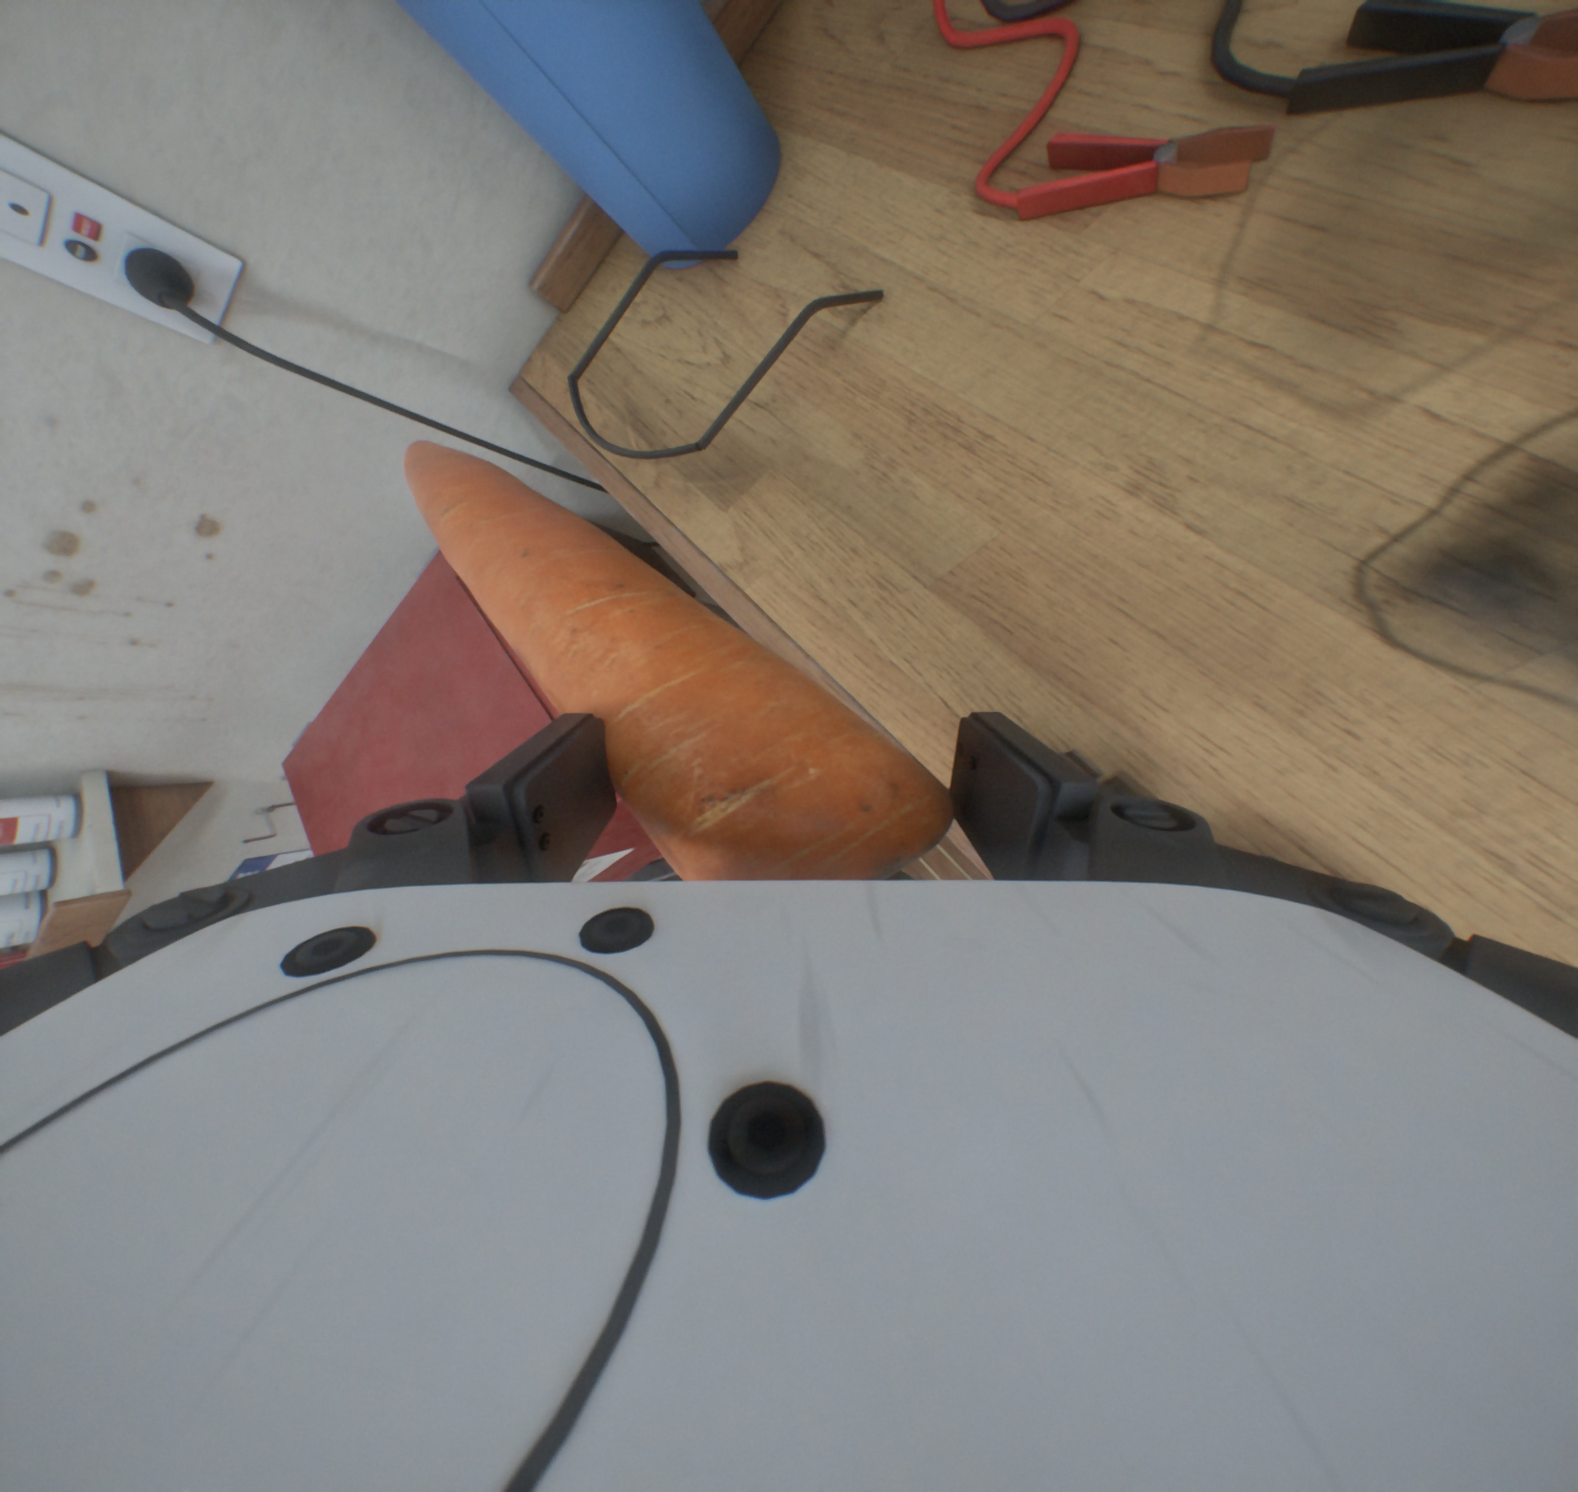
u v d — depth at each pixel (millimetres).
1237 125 220
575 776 97
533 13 237
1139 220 235
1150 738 224
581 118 276
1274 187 213
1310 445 203
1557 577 171
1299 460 205
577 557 136
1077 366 245
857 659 292
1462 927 178
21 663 490
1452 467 184
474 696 472
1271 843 203
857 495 297
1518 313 179
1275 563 207
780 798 96
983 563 261
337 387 347
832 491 305
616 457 397
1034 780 80
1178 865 59
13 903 667
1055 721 242
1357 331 198
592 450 411
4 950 771
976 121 274
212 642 559
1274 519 207
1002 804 92
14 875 639
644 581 135
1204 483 219
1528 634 174
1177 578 222
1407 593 188
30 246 296
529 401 455
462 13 236
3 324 318
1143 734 225
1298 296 207
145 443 395
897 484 285
